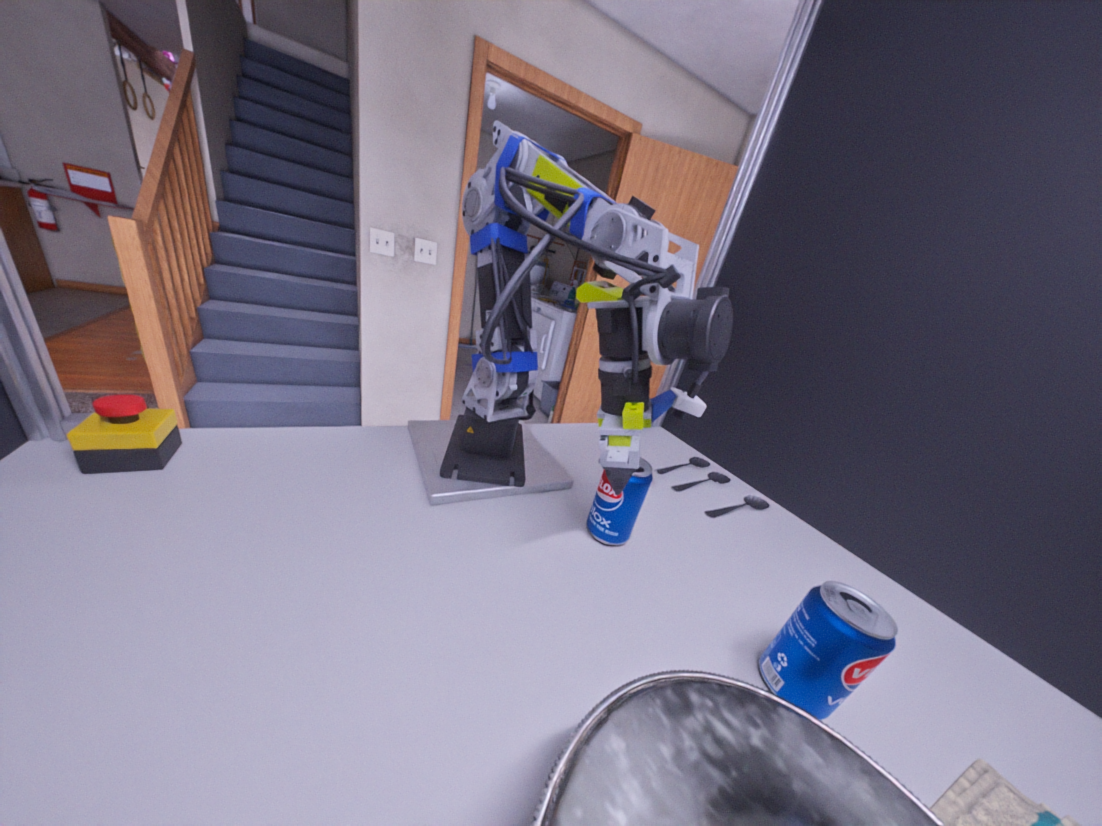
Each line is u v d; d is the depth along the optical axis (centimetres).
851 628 28.8
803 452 65.8
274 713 25.4
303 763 23.4
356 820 21.6
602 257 31.5
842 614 29.2
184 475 44.0
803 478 65.9
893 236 54.3
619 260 31.1
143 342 167.4
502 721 27.8
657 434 90.5
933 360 50.9
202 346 210.6
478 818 22.8
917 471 52.6
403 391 226.9
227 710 25.0
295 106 325.6
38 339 41.5
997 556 46.2
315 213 291.3
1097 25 39.3
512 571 41.3
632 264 31.0
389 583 36.6
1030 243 43.5
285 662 28.3
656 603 41.5
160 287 173.7
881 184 55.4
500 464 56.5
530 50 175.9
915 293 52.4
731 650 37.9
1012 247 44.6
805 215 64.7
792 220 66.6
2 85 299.2
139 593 30.7
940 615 50.2
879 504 56.4
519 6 166.7
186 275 202.1
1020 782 31.9
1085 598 40.7
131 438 41.2
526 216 33.4
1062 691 42.1
